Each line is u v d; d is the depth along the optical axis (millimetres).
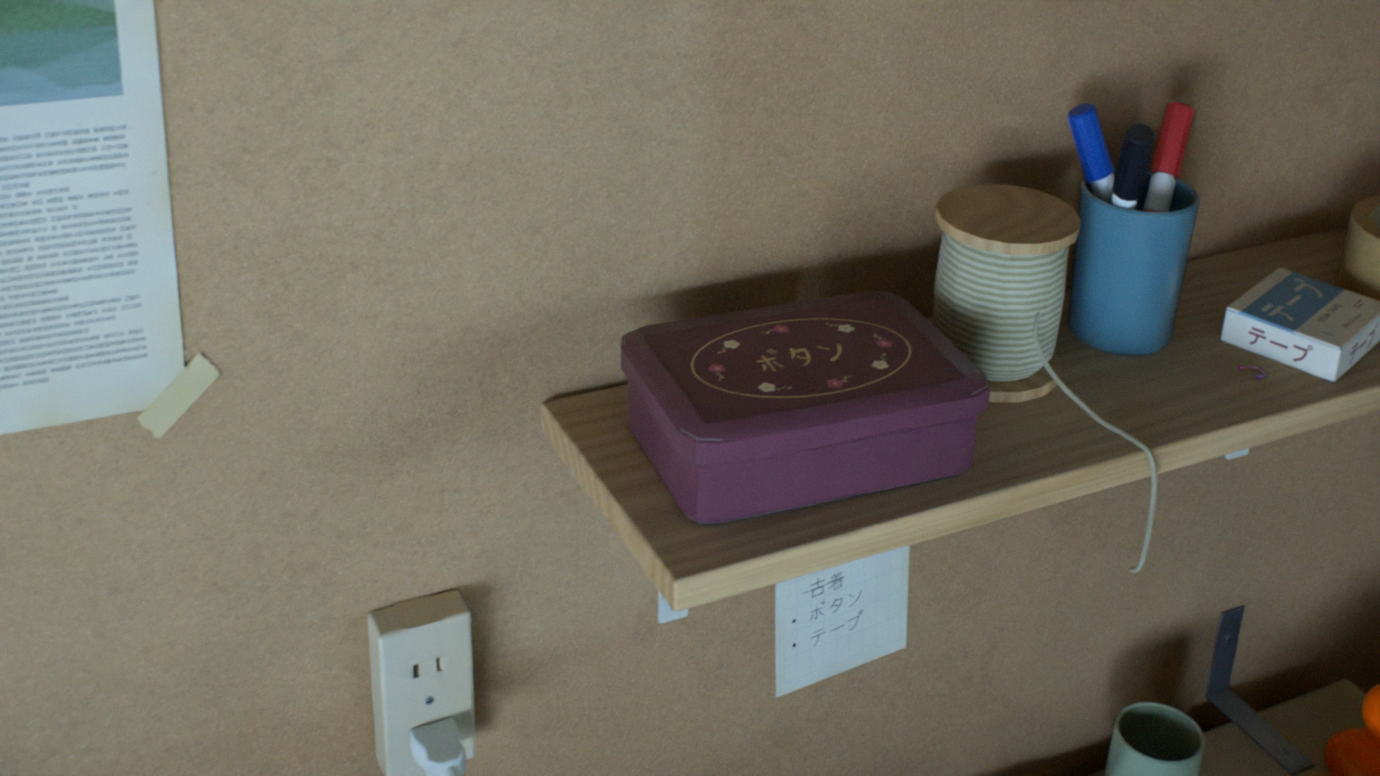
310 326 850
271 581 897
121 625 866
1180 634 1293
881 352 881
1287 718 1318
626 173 901
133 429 827
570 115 872
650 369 857
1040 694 1242
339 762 966
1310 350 984
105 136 763
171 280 804
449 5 817
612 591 1011
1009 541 1160
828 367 865
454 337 891
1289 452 1267
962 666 1188
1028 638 1210
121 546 849
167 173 783
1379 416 1303
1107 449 905
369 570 924
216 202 801
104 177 770
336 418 877
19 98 739
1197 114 1083
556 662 1012
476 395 912
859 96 953
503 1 830
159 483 845
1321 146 1150
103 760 892
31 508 818
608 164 894
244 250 817
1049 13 993
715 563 799
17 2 723
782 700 1116
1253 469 1255
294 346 850
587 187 893
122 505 840
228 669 906
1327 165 1161
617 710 1051
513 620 984
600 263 916
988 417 931
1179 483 1221
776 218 959
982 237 911
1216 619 1307
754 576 807
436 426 908
